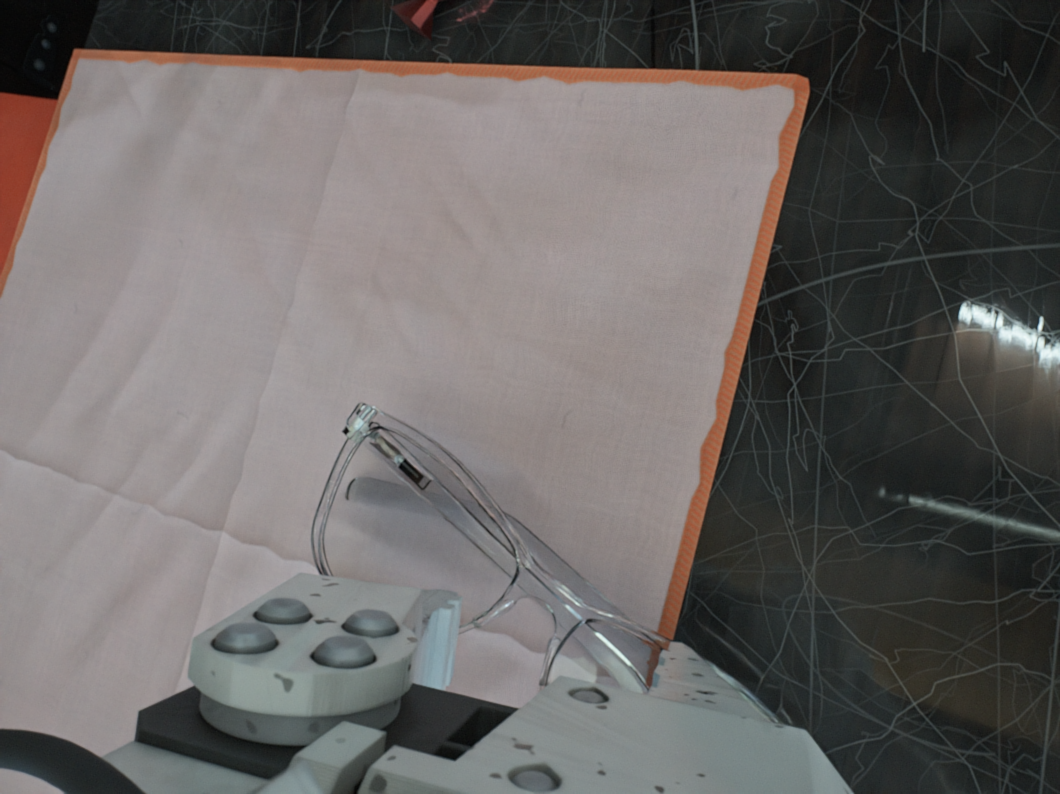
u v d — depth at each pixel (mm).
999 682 160
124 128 286
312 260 243
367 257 236
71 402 271
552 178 218
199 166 269
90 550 256
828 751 169
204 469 244
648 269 202
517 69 228
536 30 229
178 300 261
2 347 289
